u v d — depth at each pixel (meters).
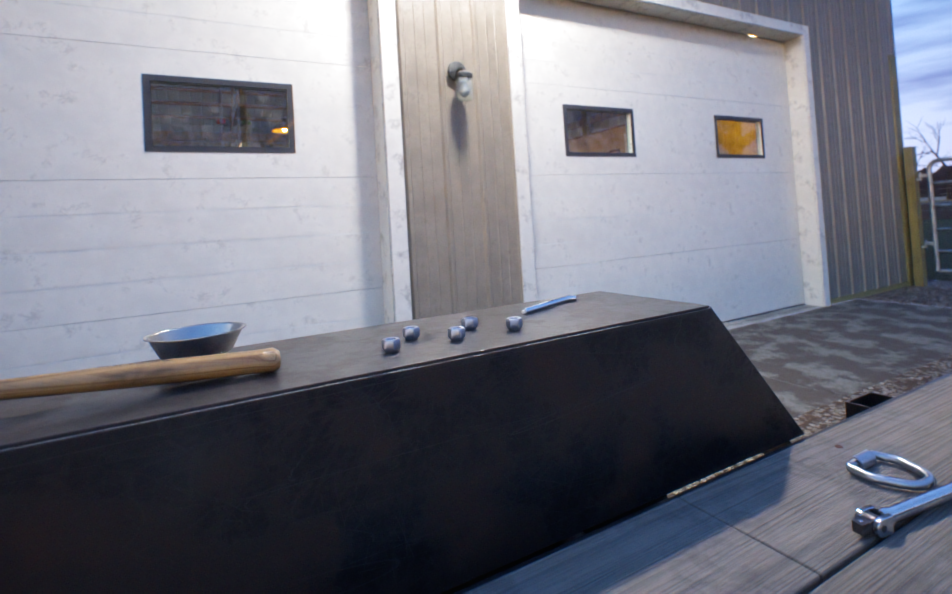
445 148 2.876
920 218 5.326
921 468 0.682
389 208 2.690
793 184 4.739
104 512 0.432
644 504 0.752
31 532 0.410
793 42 4.712
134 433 0.445
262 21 2.605
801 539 0.575
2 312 2.069
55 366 2.139
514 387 0.630
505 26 3.122
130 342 2.266
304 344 0.709
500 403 0.620
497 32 3.102
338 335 0.756
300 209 2.642
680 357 0.771
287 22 2.664
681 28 4.122
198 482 0.466
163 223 2.351
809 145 4.623
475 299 2.928
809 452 0.774
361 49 2.845
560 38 3.523
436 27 2.899
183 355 0.586
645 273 3.780
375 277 2.810
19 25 2.146
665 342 0.758
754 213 4.438
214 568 0.468
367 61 2.858
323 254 2.684
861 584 0.501
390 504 0.549
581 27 3.619
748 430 0.837
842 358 3.038
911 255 5.405
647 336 0.742
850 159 4.957
